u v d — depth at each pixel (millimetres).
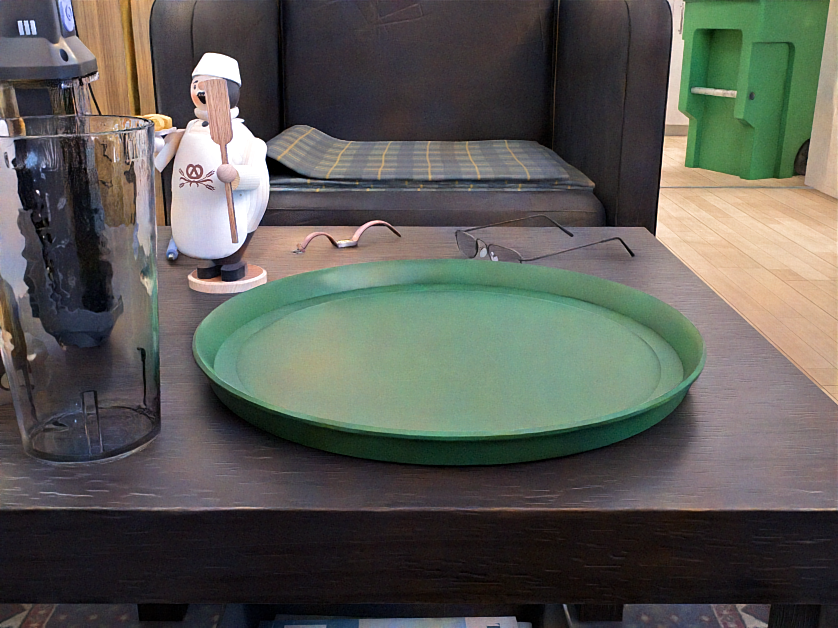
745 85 3639
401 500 391
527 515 385
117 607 1026
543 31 1675
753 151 3749
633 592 398
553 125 1849
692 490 400
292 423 430
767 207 3243
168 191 1179
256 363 534
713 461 426
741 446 441
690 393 503
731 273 2400
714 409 483
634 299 614
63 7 498
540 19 1670
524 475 412
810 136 3827
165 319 624
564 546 390
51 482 405
